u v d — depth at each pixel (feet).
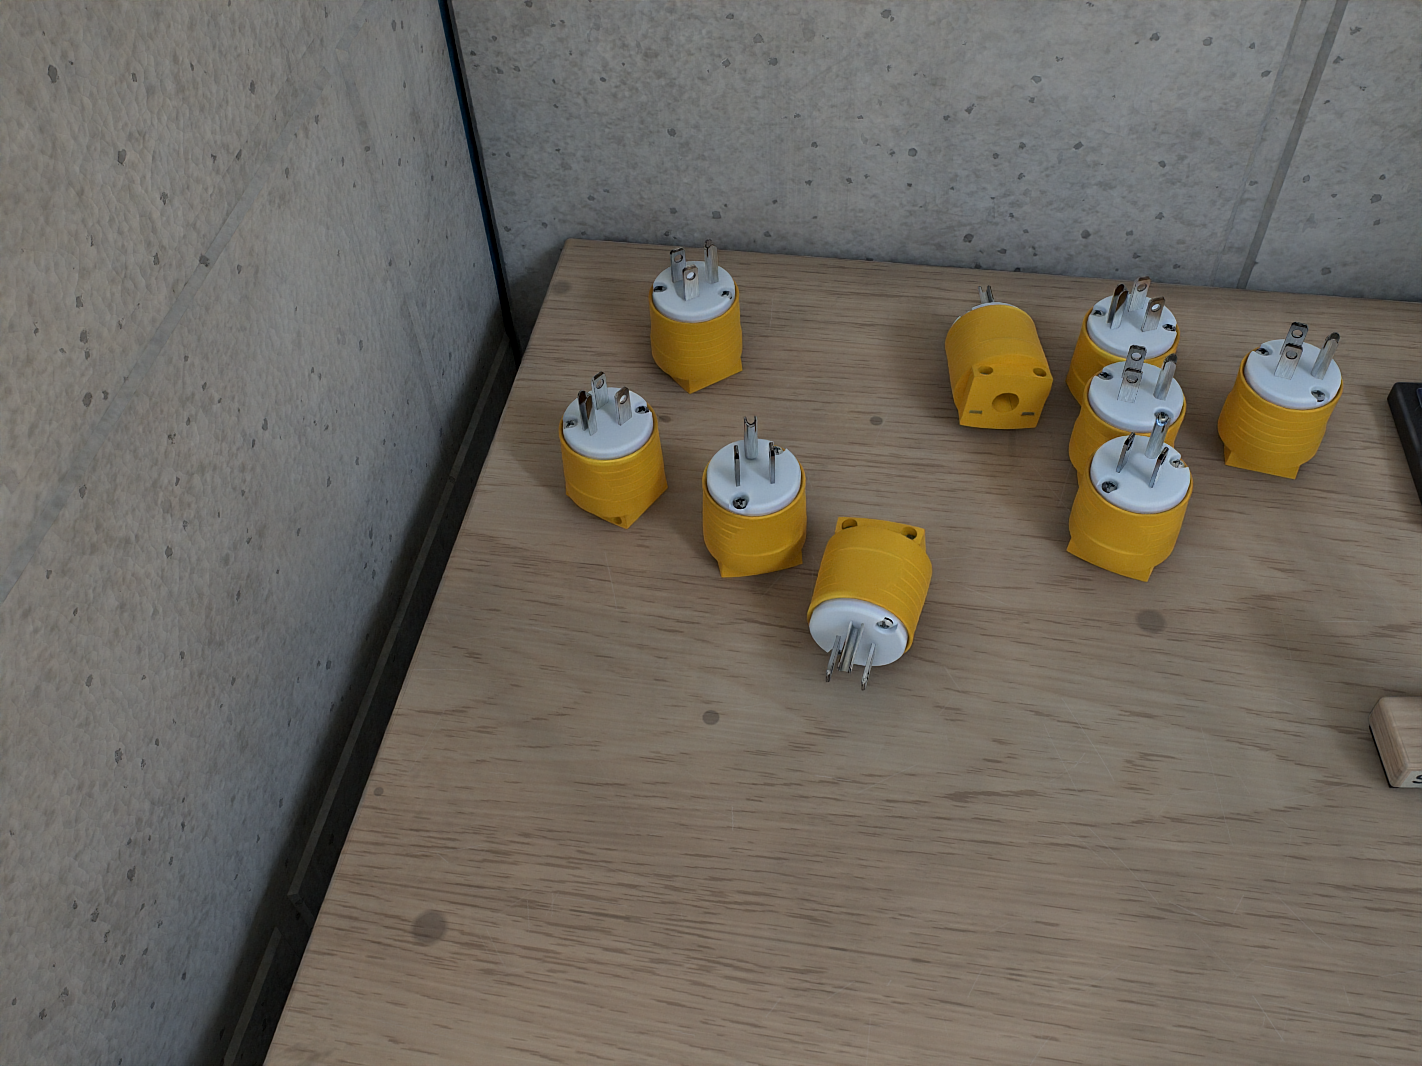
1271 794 1.447
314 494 1.599
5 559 1.063
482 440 2.227
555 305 2.009
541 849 1.438
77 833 1.186
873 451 1.793
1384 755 1.445
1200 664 1.557
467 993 1.340
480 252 2.126
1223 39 1.704
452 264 2.000
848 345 1.928
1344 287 1.966
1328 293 1.979
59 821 1.157
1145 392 1.648
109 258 1.147
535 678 1.579
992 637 1.592
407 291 1.844
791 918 1.377
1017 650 1.579
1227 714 1.513
